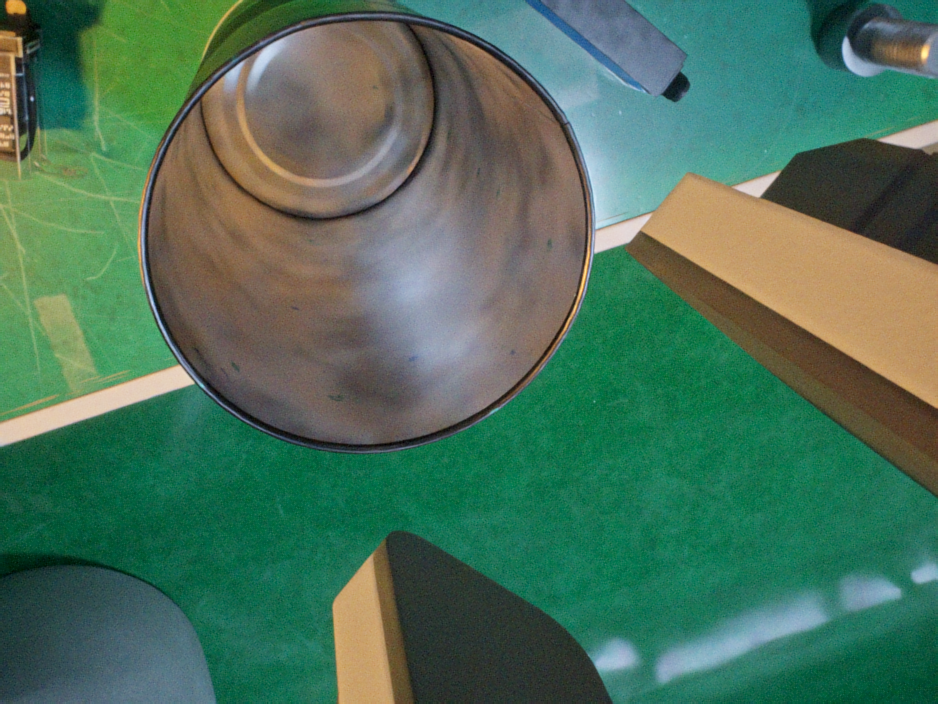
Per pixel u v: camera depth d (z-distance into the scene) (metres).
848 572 1.707
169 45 0.352
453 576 0.069
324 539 1.435
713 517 1.579
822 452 1.564
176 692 1.209
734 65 0.401
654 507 1.543
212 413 1.301
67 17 0.340
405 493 1.428
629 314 1.368
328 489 1.396
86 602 1.256
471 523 1.480
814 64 0.408
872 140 0.052
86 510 1.328
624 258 1.325
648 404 1.447
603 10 0.347
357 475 1.396
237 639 1.487
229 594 1.445
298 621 1.496
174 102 0.361
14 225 0.369
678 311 1.383
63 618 1.208
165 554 1.388
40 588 1.273
